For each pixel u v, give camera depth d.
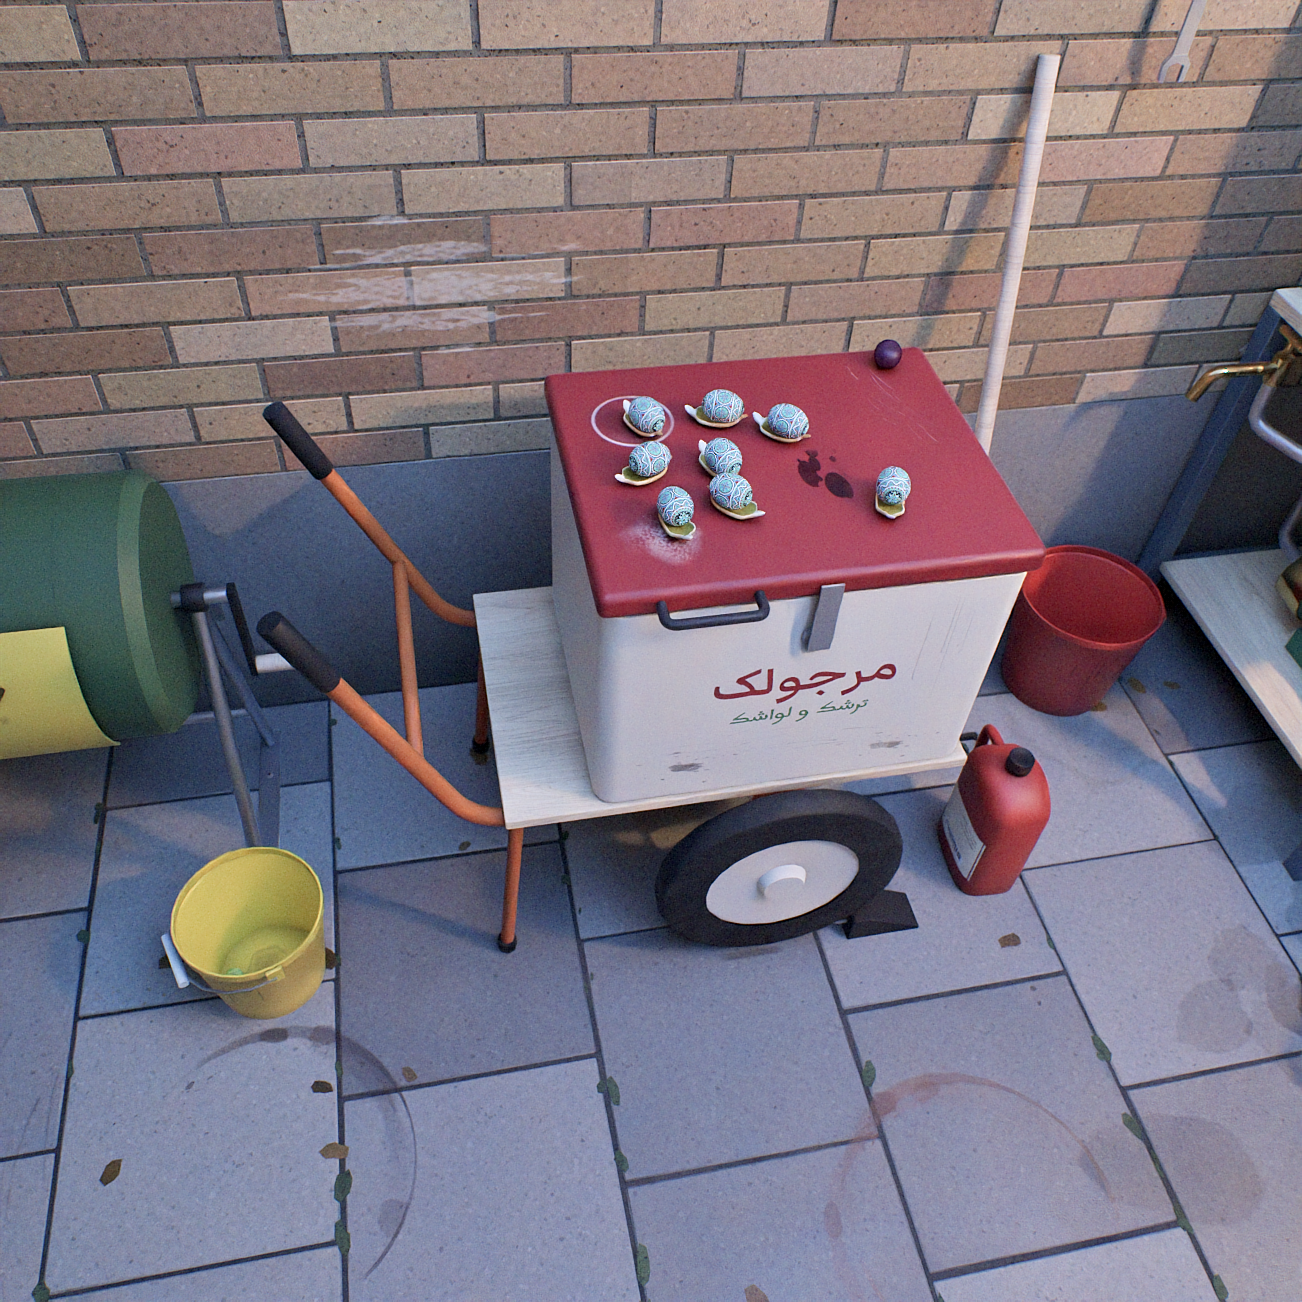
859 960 1.940
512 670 1.814
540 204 1.604
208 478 1.834
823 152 1.632
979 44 1.560
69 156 1.436
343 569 2.025
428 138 1.507
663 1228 1.644
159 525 1.627
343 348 1.708
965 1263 1.633
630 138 1.560
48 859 1.995
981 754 1.926
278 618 1.290
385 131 1.489
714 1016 1.861
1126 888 2.060
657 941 1.946
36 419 1.697
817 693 1.552
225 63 1.396
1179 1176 1.728
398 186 1.549
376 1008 1.843
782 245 1.729
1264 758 2.274
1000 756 1.908
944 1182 1.706
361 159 1.510
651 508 1.442
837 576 1.383
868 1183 1.698
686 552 1.391
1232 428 2.135
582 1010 1.858
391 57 1.428
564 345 1.778
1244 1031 1.888
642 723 1.525
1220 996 1.927
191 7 1.342
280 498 1.885
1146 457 2.220
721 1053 1.821
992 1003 1.900
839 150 1.636
